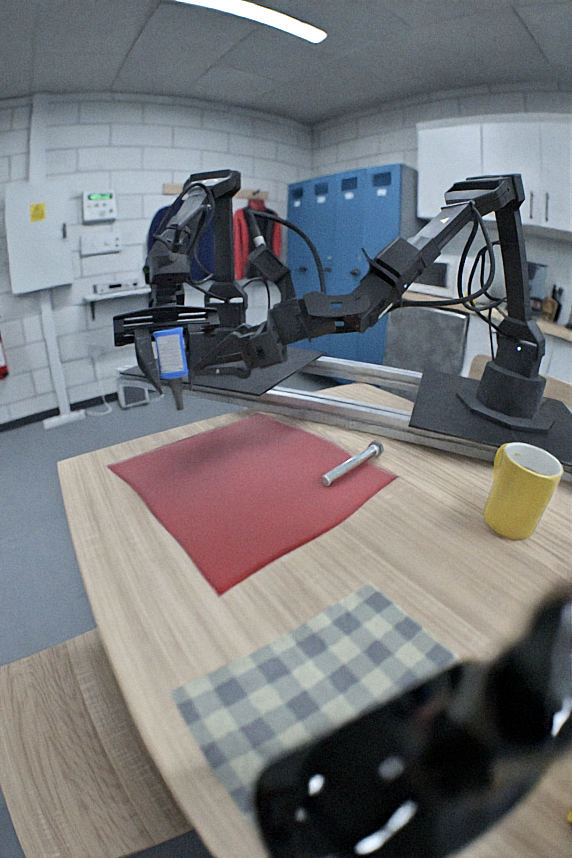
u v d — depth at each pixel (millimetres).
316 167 2745
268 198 2714
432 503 427
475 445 525
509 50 767
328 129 2427
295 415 655
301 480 472
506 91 1140
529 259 1627
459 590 302
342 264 2379
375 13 800
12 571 1160
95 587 306
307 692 224
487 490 448
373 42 1078
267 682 232
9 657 831
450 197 380
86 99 1512
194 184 462
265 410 681
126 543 364
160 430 2291
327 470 493
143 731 190
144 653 250
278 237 2850
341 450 543
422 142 1594
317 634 271
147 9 746
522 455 375
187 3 752
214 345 779
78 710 406
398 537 375
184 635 269
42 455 1991
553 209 1174
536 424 523
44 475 1791
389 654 249
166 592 309
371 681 229
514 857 82
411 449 553
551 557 323
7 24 494
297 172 2746
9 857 291
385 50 1139
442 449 551
